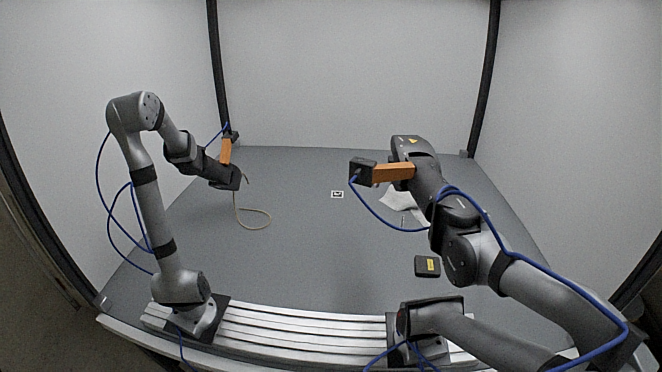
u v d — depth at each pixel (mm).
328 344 471
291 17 1060
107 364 844
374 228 842
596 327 107
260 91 1265
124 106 315
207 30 1066
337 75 1191
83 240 514
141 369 883
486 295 588
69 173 470
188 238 785
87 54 467
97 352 881
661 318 638
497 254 233
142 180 361
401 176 428
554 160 659
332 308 589
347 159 1275
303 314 533
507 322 507
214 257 721
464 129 1260
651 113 274
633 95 320
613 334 89
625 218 359
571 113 564
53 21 325
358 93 1228
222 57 1179
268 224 852
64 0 333
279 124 1353
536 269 185
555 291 149
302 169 1188
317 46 1125
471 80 1122
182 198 983
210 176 694
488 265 242
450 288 622
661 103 242
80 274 461
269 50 1150
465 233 308
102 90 553
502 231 800
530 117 786
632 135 339
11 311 583
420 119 1263
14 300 620
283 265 707
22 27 247
